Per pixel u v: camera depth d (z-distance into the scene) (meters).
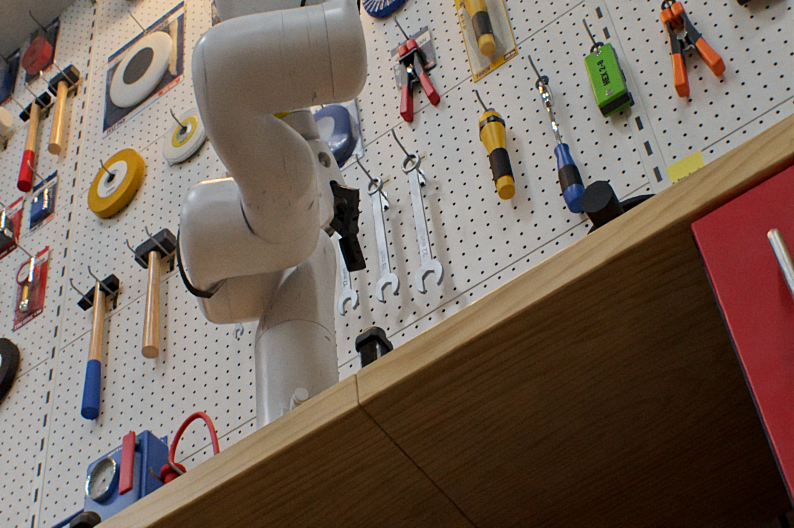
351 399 1.010
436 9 2.068
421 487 1.095
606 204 0.968
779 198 0.859
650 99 1.644
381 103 2.017
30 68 2.941
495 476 1.099
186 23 2.613
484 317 0.968
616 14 1.780
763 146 0.891
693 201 0.903
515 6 1.938
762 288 0.828
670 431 1.088
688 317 0.981
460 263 1.696
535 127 1.754
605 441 1.085
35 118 2.760
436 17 2.055
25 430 2.137
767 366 0.793
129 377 2.032
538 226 1.643
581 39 1.797
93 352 2.082
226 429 1.809
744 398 1.069
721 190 0.892
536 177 1.696
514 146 1.759
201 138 2.281
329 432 1.020
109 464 1.829
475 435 1.052
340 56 1.039
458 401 1.015
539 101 1.779
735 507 1.193
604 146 1.648
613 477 1.127
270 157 1.064
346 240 1.414
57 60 2.926
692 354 1.015
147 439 1.814
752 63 1.567
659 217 0.914
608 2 1.805
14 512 2.024
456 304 1.657
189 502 1.064
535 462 1.092
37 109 2.783
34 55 2.951
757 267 0.839
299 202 1.116
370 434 1.030
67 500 1.952
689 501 1.174
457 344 0.970
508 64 1.869
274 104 1.055
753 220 0.863
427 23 2.062
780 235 0.797
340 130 1.998
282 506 1.085
